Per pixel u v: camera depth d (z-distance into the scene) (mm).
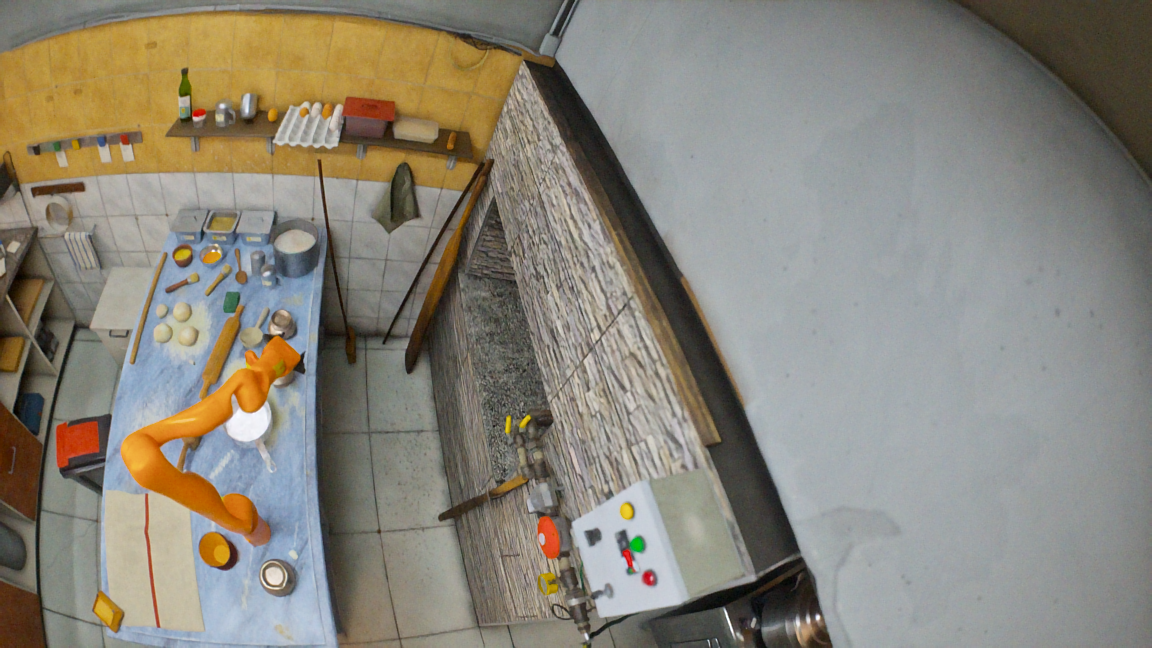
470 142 1786
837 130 611
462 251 2209
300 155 1618
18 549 632
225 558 989
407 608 1905
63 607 768
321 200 1851
